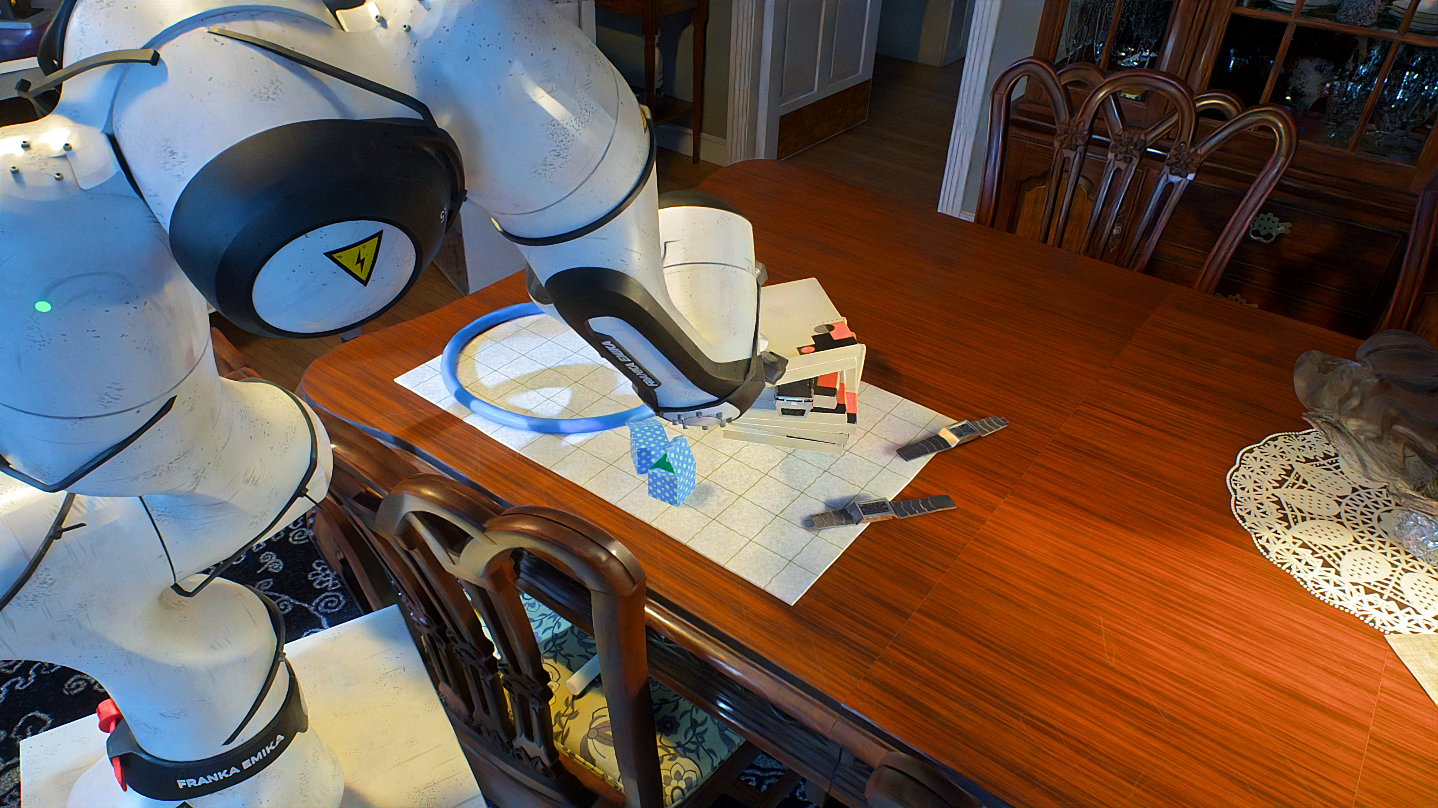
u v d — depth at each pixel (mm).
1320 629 940
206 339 495
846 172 3969
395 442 1143
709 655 915
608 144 515
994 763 803
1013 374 1299
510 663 998
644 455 1076
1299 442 1193
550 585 1102
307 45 397
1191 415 1235
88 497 570
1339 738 836
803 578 966
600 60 505
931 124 4505
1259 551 1029
